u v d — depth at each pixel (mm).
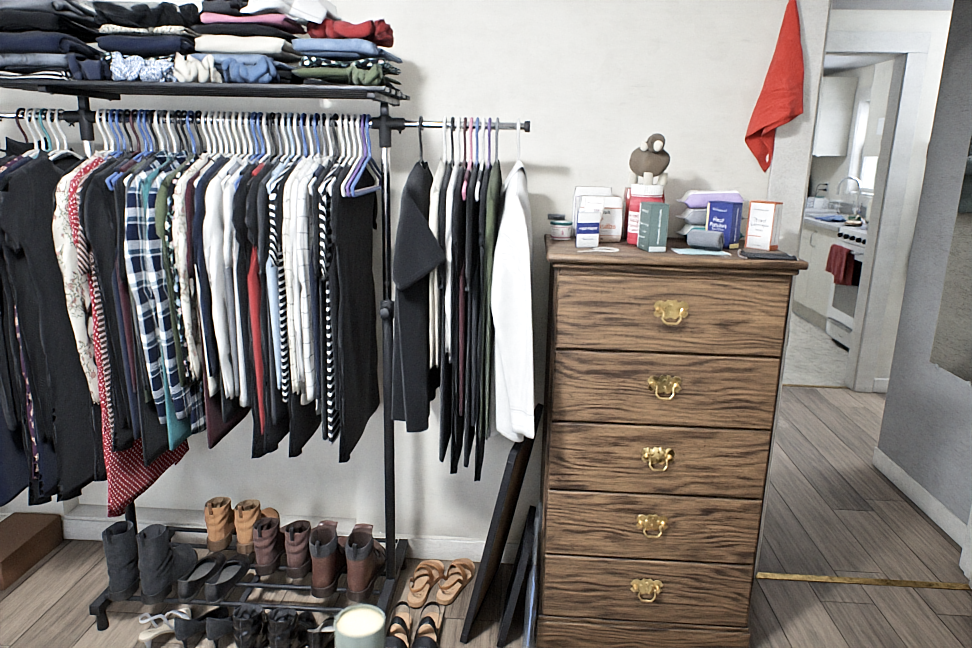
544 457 2081
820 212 6789
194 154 1943
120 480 2056
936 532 2809
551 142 2178
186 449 2454
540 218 2237
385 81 1952
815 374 4775
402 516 2526
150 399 1961
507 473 1948
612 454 1946
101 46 1878
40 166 1894
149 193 1772
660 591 2038
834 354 5260
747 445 1915
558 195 2216
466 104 2166
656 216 1846
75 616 2202
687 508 1971
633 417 1916
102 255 1823
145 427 1970
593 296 1841
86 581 2376
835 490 3139
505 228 1756
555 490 1987
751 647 2134
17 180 1813
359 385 2095
